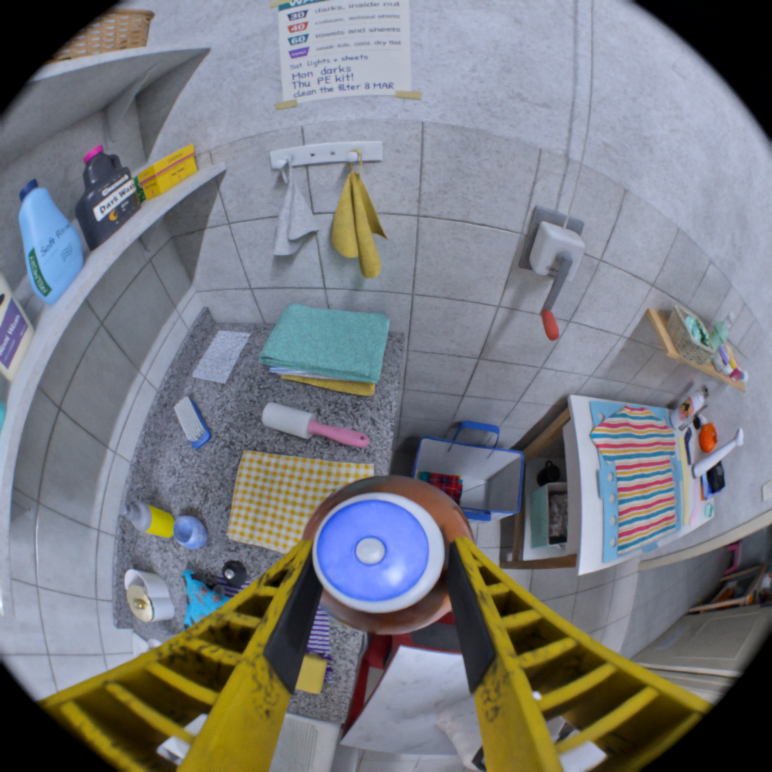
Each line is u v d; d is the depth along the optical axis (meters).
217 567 0.448
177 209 0.462
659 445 0.670
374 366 0.577
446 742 0.191
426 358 0.835
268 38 0.129
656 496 0.581
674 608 0.562
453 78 0.222
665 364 0.613
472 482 1.392
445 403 1.027
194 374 0.690
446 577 0.082
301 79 0.238
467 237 0.498
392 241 0.536
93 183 0.159
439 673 0.343
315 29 0.128
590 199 0.339
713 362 0.386
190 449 0.587
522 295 0.587
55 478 0.239
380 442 0.599
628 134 0.166
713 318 0.362
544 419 1.029
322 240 0.550
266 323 0.794
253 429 0.616
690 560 0.755
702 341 0.359
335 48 0.178
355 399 0.653
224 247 0.570
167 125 0.256
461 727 0.186
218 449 0.590
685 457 0.632
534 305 0.602
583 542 0.572
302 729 0.255
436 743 0.193
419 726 0.244
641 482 0.619
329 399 0.654
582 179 0.311
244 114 0.291
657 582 0.809
